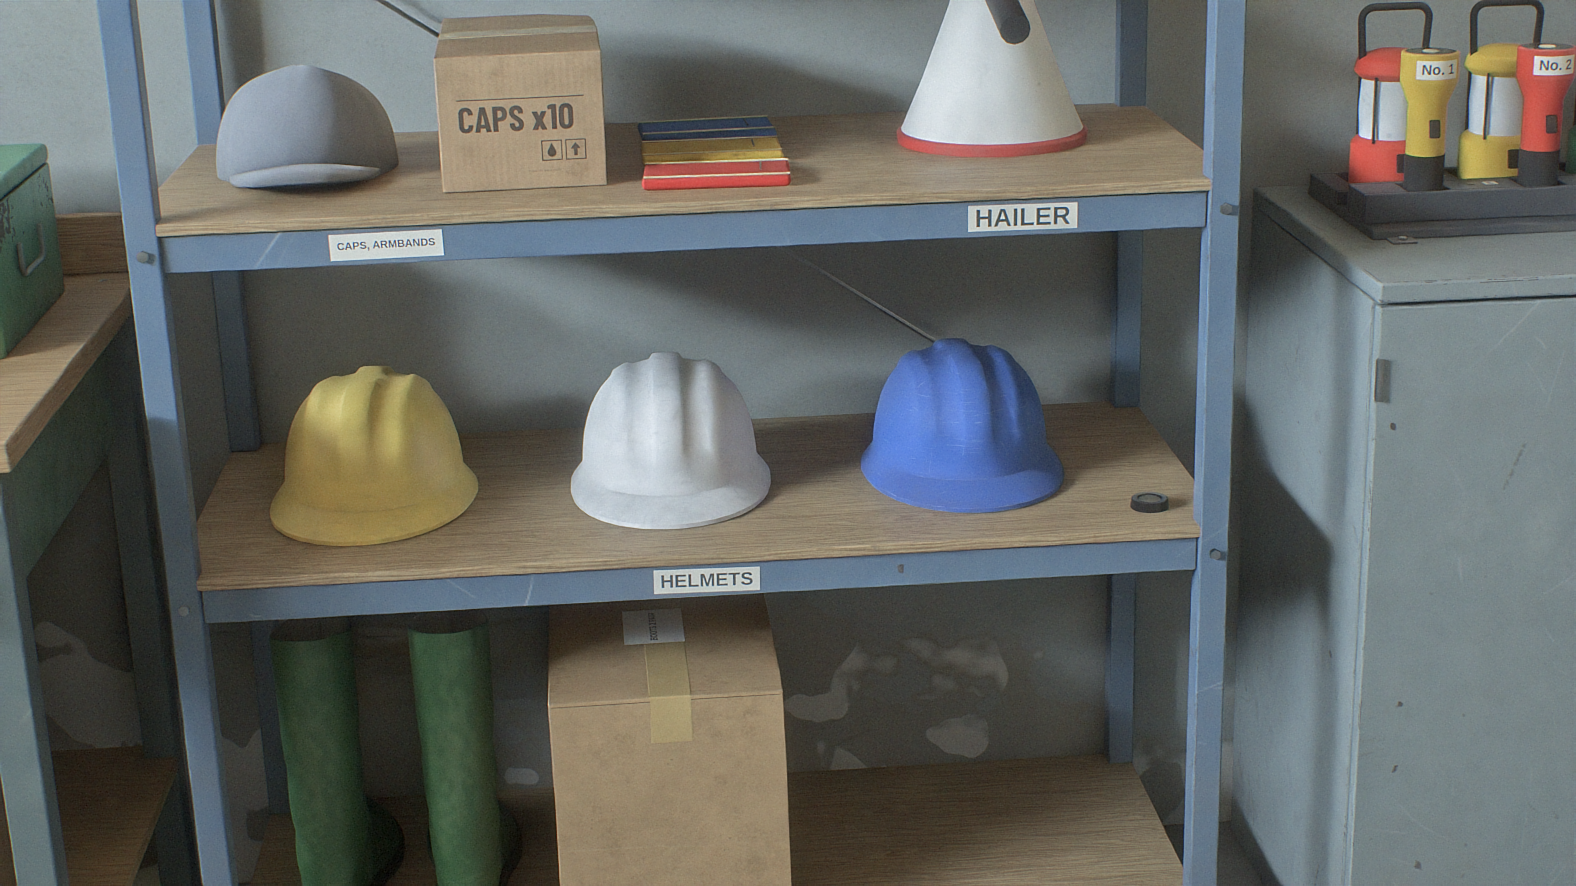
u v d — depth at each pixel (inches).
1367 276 92.58
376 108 95.39
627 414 97.62
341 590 92.61
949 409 98.20
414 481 97.22
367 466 96.12
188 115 104.52
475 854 100.52
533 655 113.99
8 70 103.27
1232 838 118.13
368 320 108.11
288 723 97.79
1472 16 102.32
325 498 96.75
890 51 106.17
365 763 115.06
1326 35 107.56
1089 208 90.20
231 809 115.25
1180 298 110.96
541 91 90.47
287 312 107.69
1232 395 92.84
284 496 98.88
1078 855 107.16
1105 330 111.15
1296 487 104.10
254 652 110.67
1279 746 109.12
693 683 98.40
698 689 97.82
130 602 108.40
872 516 96.81
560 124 90.93
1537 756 98.22
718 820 99.12
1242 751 116.06
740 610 105.99
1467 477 93.98
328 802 99.04
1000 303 110.32
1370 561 94.79
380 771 115.26
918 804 112.49
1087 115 103.97
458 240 88.60
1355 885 99.46
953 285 109.86
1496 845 99.40
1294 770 106.75
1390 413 92.85
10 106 103.77
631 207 88.54
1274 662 109.26
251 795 115.10
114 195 105.37
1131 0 104.35
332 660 97.11
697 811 98.88
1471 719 97.42
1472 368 92.53
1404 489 93.92
